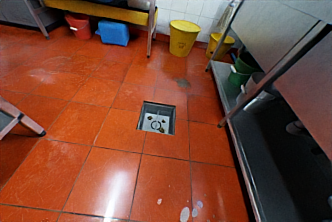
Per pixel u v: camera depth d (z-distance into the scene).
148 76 1.310
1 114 0.607
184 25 1.502
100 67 1.293
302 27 0.509
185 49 1.579
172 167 0.774
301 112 0.463
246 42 0.850
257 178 0.648
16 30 1.515
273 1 0.679
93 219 0.582
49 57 1.280
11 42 1.350
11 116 0.595
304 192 0.637
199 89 1.291
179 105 1.111
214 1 1.479
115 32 1.479
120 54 1.501
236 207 0.689
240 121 0.880
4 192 0.597
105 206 0.616
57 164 0.700
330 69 0.403
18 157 0.695
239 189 0.749
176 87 1.261
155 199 0.661
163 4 1.552
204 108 1.130
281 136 0.846
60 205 0.596
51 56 1.295
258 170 0.676
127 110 0.998
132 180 0.701
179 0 1.506
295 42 0.527
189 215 0.639
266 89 0.957
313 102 0.433
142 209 0.628
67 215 0.578
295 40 0.528
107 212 0.603
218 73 1.240
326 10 0.418
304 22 0.505
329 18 0.406
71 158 0.728
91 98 1.024
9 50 1.262
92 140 0.810
